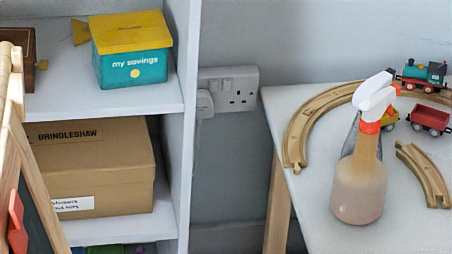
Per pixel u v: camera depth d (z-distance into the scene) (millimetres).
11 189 1251
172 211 2246
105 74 2022
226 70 2347
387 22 2357
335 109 2332
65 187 2156
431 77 2342
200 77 2327
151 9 2219
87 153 2178
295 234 2651
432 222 2116
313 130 2281
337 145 2253
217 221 2609
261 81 2394
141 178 2176
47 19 2185
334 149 2245
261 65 2370
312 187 2165
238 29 2308
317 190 2159
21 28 2047
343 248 2056
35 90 2033
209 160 2498
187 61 1975
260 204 2599
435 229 2103
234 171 2528
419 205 2146
